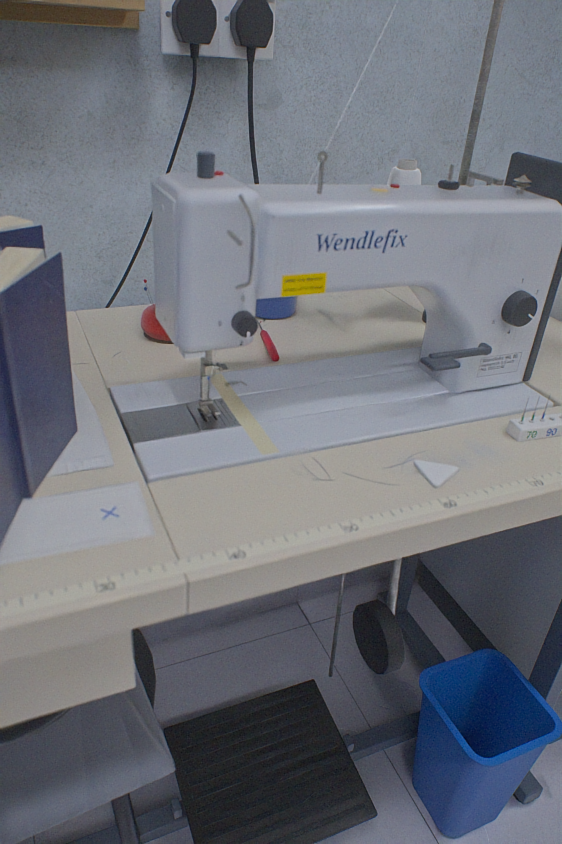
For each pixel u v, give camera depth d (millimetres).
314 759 1056
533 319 726
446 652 1379
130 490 558
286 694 1138
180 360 783
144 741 643
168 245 549
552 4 991
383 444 649
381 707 1255
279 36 861
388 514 552
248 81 825
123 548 496
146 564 483
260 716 1102
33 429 529
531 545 1158
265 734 1079
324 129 949
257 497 562
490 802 1012
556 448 663
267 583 507
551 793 1130
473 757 901
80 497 546
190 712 1220
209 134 889
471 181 663
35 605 442
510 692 1042
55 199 853
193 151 892
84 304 939
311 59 892
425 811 1090
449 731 955
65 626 446
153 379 737
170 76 834
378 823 1068
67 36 769
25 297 489
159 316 621
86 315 884
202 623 1388
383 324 925
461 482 601
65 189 852
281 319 917
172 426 647
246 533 520
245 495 563
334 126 952
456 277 652
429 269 634
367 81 938
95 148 842
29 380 512
